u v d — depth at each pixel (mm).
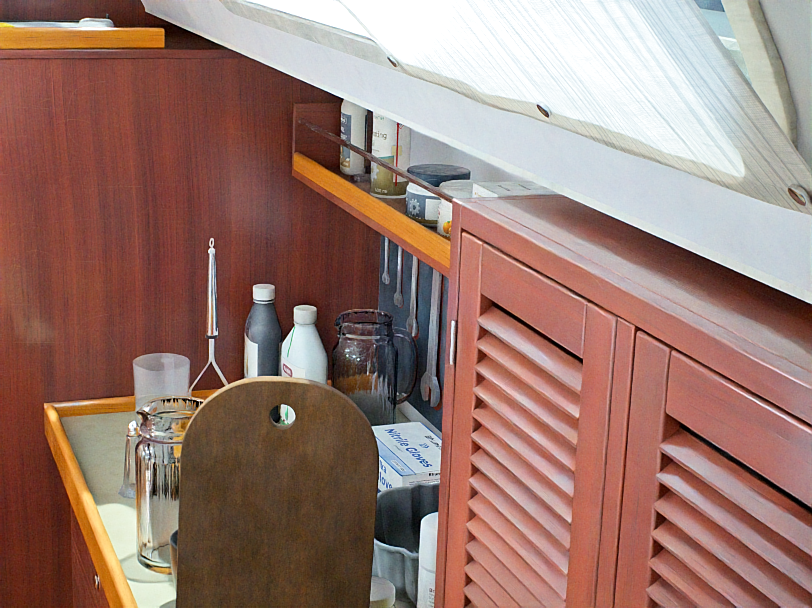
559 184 1253
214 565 1618
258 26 2017
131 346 2610
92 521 2108
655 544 999
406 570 1886
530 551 1197
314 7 1749
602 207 1184
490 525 1255
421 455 2284
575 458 1110
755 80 821
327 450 1584
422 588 1721
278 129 2599
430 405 2452
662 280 1036
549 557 1149
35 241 2501
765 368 858
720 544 923
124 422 2564
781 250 934
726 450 904
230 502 1598
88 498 2178
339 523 1607
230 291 2647
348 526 1608
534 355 1157
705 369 923
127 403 2614
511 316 1329
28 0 2844
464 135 1425
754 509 879
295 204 2647
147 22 2935
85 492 2200
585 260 1086
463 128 1414
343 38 1605
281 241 2656
